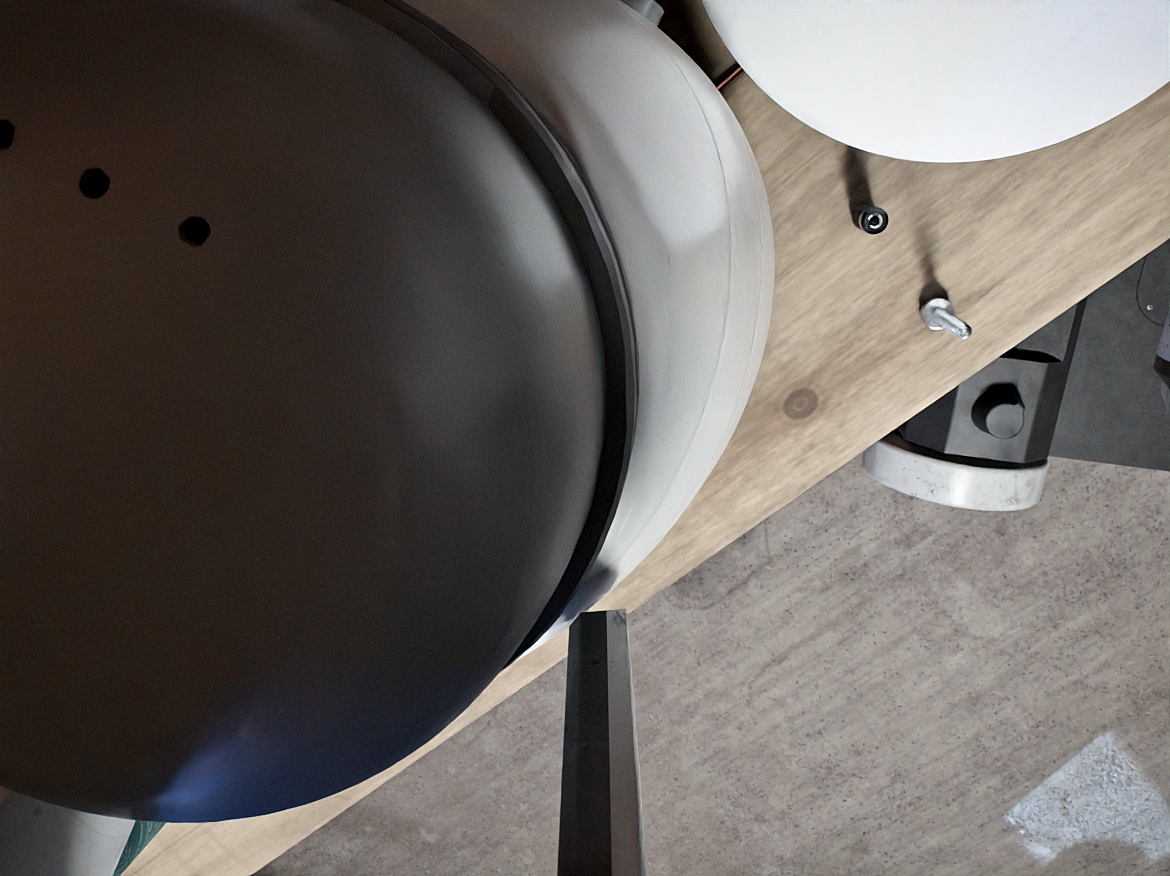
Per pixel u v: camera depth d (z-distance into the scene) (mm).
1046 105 190
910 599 1221
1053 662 1218
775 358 318
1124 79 180
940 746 1274
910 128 216
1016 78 173
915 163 295
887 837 1325
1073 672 1218
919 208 298
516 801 1396
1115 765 1246
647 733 1332
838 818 1328
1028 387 919
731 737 1315
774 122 297
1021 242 297
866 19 172
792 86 226
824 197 302
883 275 306
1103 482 1144
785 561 1231
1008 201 294
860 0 167
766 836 1353
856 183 299
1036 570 1187
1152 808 1256
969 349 308
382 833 1448
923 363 312
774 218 306
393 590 85
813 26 190
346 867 1477
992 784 1279
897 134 223
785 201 304
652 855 1389
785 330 315
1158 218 290
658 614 1278
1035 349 928
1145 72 179
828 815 1329
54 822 121
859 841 1333
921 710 1263
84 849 127
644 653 1297
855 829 1329
